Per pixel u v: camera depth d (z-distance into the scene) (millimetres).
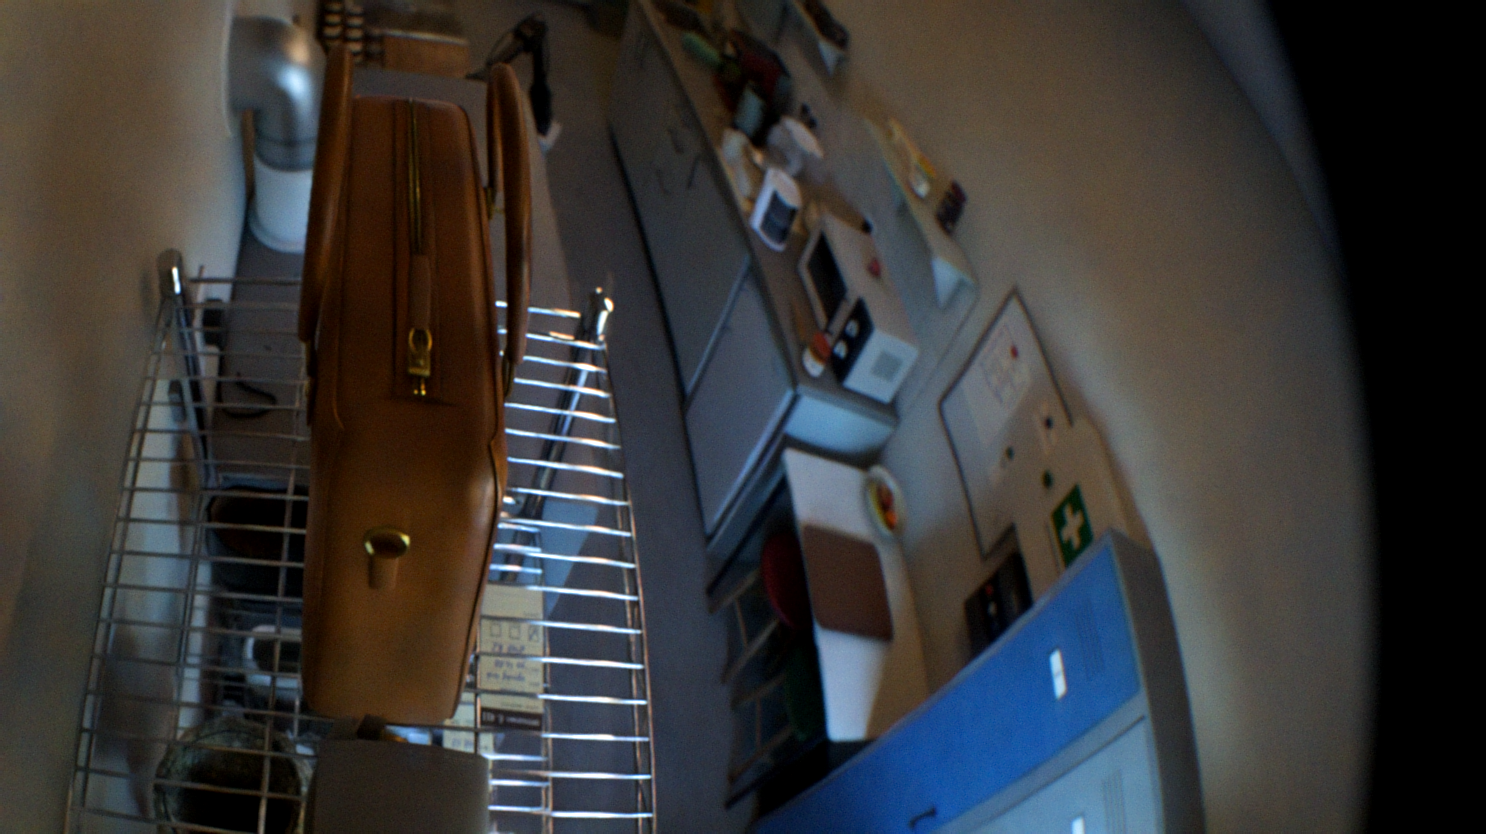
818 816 1720
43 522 457
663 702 2380
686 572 2555
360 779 301
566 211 3278
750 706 2354
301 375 605
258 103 910
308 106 909
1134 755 473
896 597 1683
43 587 464
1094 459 722
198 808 639
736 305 2215
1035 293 943
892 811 1337
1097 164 556
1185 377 387
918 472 1649
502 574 980
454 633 391
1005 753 897
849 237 1690
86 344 506
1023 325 1016
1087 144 574
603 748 2335
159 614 781
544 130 2438
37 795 464
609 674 2426
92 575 561
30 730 451
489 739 1055
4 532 400
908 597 1681
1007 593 1143
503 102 269
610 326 2993
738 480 2283
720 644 2447
